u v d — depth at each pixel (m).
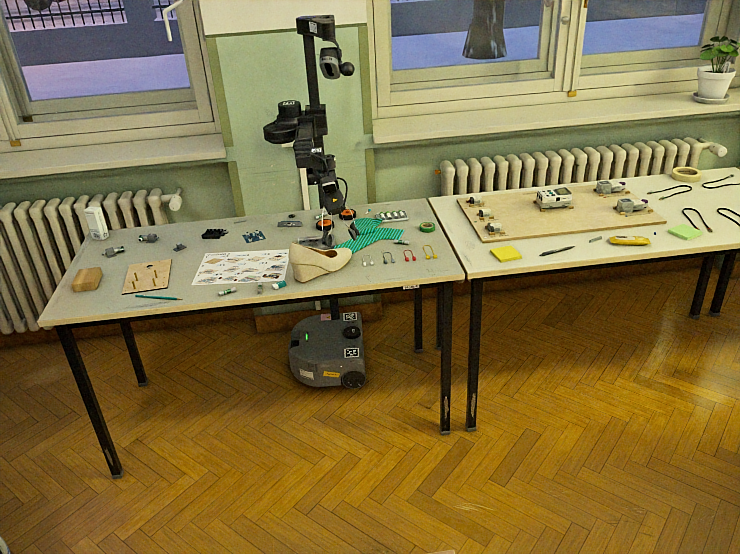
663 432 2.296
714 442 2.242
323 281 1.955
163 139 2.633
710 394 2.454
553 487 2.109
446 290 2.010
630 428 2.322
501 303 3.080
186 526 2.050
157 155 2.461
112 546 1.998
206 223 2.365
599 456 2.215
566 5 2.585
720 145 2.772
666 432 2.295
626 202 2.215
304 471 2.226
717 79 2.604
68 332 1.913
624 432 2.306
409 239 2.168
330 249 2.033
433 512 2.048
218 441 2.374
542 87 2.750
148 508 2.120
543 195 2.273
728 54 2.583
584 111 2.667
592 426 2.341
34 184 2.616
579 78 2.751
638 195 2.382
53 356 2.893
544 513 2.022
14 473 2.286
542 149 2.835
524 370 2.637
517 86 2.733
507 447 2.273
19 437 2.446
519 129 2.581
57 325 1.890
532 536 1.952
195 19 2.441
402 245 2.132
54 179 2.617
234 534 2.015
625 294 3.091
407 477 2.179
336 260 1.992
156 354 2.866
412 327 2.945
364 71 2.418
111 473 2.224
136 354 2.588
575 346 2.758
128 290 1.959
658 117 2.635
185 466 2.274
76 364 1.970
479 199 2.350
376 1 2.483
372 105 2.693
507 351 2.753
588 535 1.945
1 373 2.803
